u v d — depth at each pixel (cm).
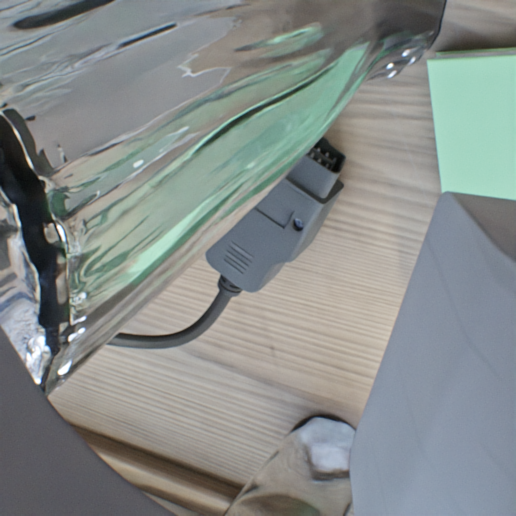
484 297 12.3
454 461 13.2
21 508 6.7
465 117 30.1
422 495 13.9
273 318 39.1
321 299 37.5
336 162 33.9
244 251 35.5
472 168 30.8
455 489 13.2
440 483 13.5
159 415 45.3
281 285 38.1
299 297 38.0
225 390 42.4
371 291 36.1
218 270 36.6
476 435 12.7
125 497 6.9
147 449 46.9
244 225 35.0
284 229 34.2
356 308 36.8
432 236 14.5
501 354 12.1
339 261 36.2
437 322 13.8
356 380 38.4
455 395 13.0
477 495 12.8
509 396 12.0
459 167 31.0
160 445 46.2
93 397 47.1
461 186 31.3
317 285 37.3
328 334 38.1
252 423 42.5
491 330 12.2
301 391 40.2
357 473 16.8
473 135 30.3
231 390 42.2
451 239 13.6
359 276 36.1
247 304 39.5
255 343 40.2
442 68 29.8
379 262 35.4
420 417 14.0
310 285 37.4
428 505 13.8
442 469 13.5
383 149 33.2
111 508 6.8
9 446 7.2
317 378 39.4
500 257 11.9
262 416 42.0
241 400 42.1
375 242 35.1
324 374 39.1
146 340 38.5
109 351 45.0
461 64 29.4
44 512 6.7
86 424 48.3
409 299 15.2
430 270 14.4
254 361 40.7
